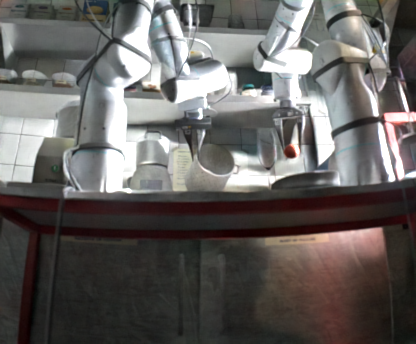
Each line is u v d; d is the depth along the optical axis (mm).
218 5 2466
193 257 1036
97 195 768
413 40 2151
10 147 1856
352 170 892
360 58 1061
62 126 1487
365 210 891
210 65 1347
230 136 1971
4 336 859
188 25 2156
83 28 1948
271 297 975
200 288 1005
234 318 939
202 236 996
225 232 999
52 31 1971
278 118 1609
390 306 945
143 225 969
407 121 1770
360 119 945
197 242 1061
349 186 750
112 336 894
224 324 892
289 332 915
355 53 1070
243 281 1001
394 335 888
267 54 1512
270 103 1787
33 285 936
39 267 987
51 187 1112
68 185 908
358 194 740
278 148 1945
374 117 952
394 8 2257
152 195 764
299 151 1527
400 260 1035
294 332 914
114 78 1049
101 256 1022
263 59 1526
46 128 1931
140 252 1036
